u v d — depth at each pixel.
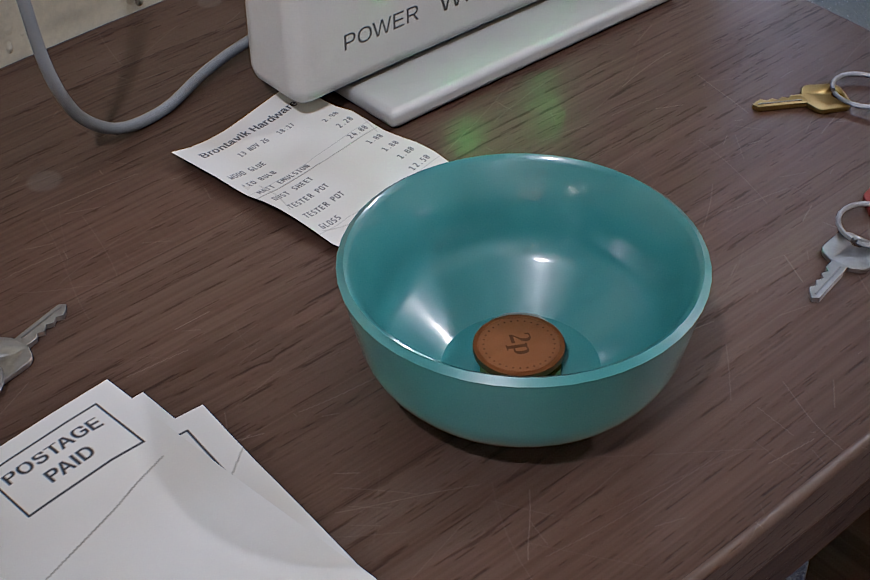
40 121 0.543
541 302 0.447
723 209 0.496
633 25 0.590
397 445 0.415
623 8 0.587
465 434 0.390
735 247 0.480
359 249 0.415
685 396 0.428
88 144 0.531
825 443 0.412
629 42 0.580
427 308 0.440
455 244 0.448
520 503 0.398
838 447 0.411
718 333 0.448
